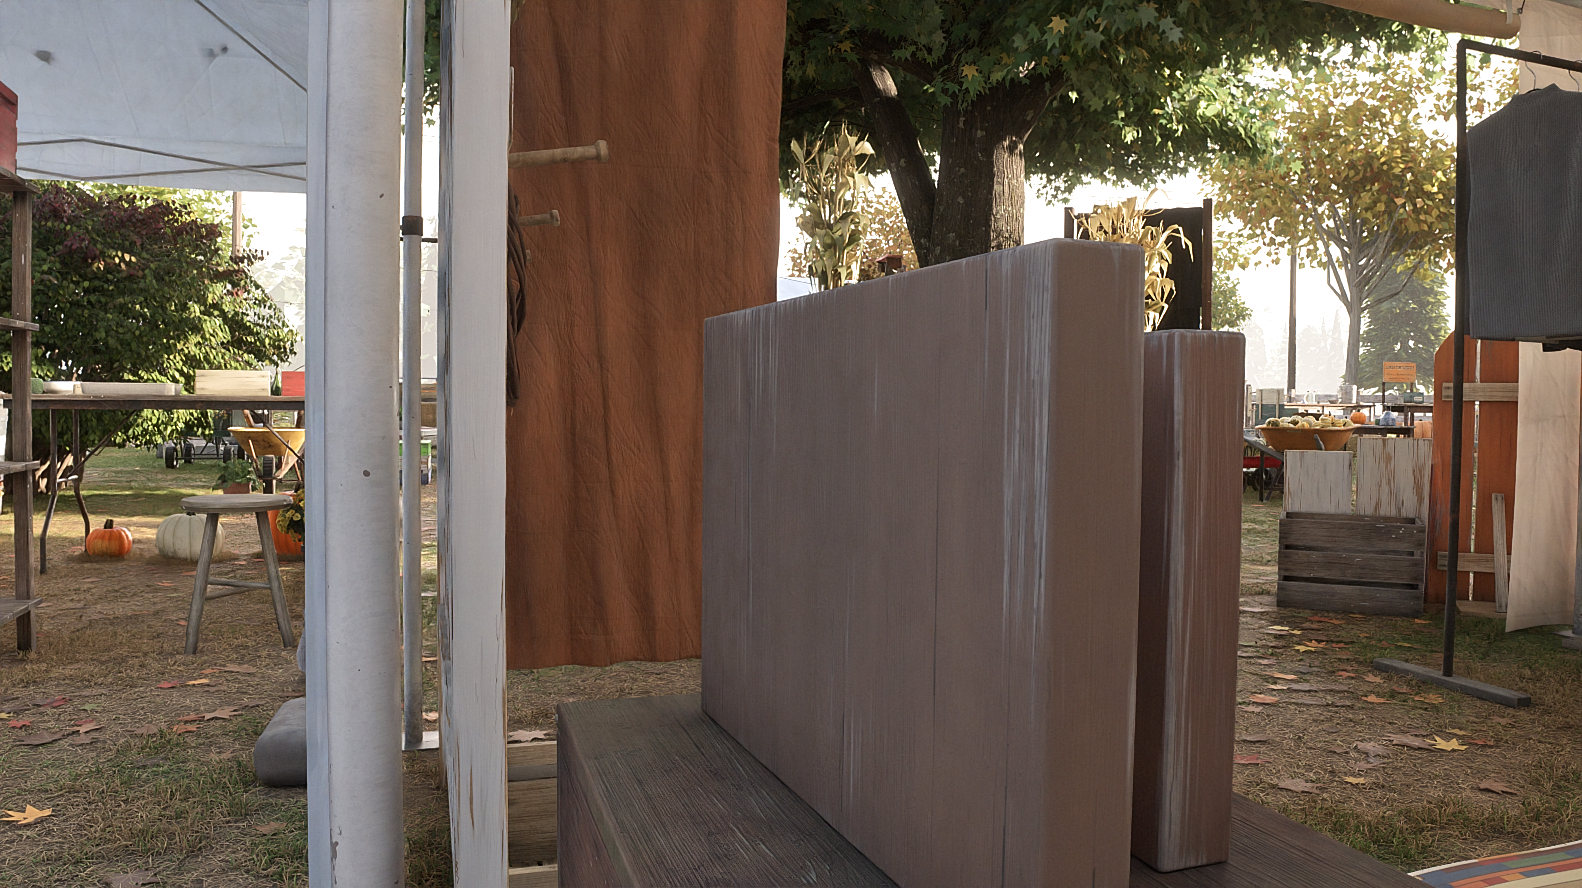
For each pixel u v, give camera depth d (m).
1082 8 5.148
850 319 0.460
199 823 1.822
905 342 0.414
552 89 2.476
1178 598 0.429
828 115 8.254
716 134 2.599
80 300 7.003
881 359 0.433
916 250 6.885
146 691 2.684
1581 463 3.495
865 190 5.084
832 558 0.478
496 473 0.808
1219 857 0.440
